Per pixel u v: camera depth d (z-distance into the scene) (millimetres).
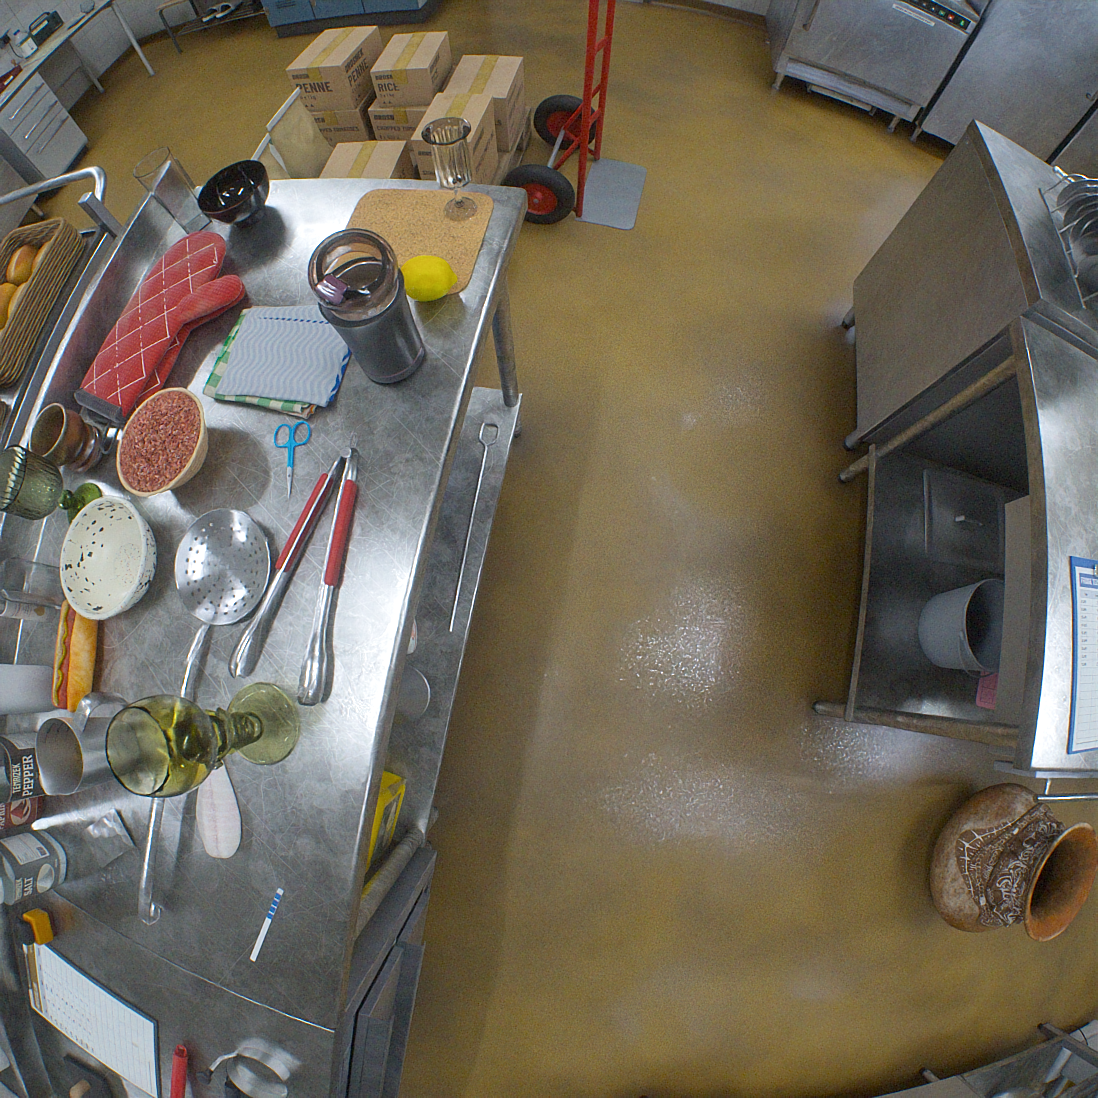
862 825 1350
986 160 760
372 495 617
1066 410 678
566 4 2042
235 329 657
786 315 1642
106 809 545
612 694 1431
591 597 1477
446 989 1273
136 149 1894
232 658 551
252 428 635
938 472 1286
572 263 1674
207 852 526
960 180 875
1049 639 609
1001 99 1319
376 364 589
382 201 698
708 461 1546
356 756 564
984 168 774
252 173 666
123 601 535
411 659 1232
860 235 1722
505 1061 1223
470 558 1274
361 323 505
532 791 1385
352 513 613
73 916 510
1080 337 695
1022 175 734
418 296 629
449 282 630
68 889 518
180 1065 450
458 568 1270
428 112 1286
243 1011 498
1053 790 1338
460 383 642
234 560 599
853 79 1629
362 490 618
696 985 1270
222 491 620
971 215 854
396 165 1408
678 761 1397
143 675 578
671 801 1377
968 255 884
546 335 1621
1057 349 701
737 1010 1248
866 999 1233
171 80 2027
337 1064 513
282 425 631
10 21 1002
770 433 1563
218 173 642
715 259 1682
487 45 1948
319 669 555
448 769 1395
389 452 626
